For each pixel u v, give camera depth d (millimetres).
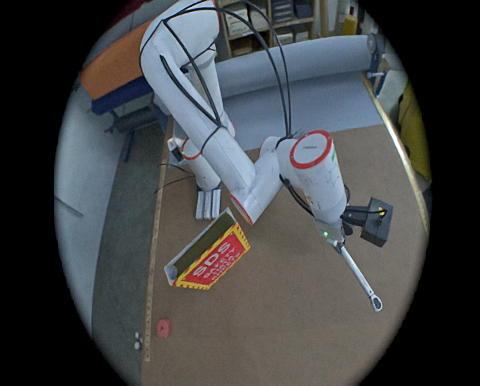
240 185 354
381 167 799
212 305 732
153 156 2421
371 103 948
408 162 774
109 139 2412
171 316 745
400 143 821
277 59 891
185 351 680
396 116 1886
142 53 364
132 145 2623
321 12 1540
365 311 605
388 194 745
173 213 940
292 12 1397
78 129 1865
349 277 664
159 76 362
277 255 756
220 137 357
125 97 1797
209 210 869
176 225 909
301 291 685
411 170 756
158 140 2523
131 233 2024
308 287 685
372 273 648
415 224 666
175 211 942
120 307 1708
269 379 591
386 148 828
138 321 1622
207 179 852
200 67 479
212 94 587
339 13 1325
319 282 683
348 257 447
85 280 1759
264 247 779
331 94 1028
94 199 2067
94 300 1791
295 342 622
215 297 742
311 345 607
